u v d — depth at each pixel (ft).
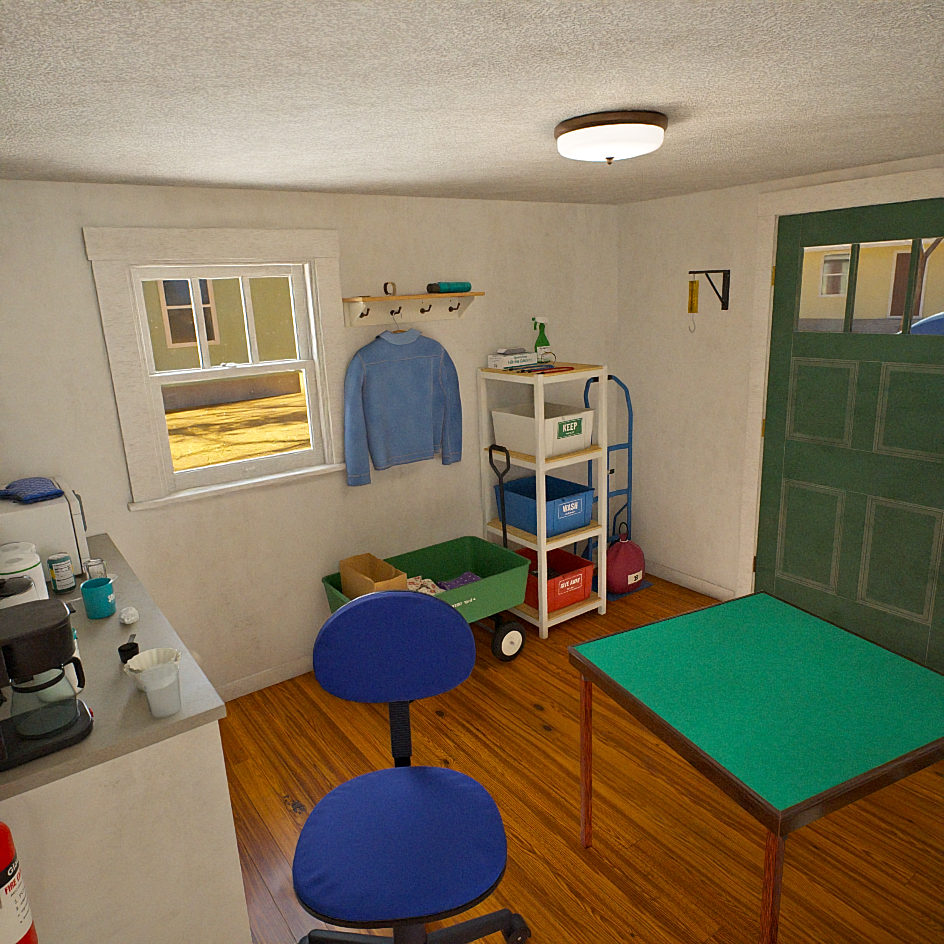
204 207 9.049
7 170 7.306
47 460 8.547
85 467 8.803
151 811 4.946
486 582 10.593
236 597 10.278
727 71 4.911
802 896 6.774
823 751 5.271
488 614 10.820
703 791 8.207
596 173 9.259
